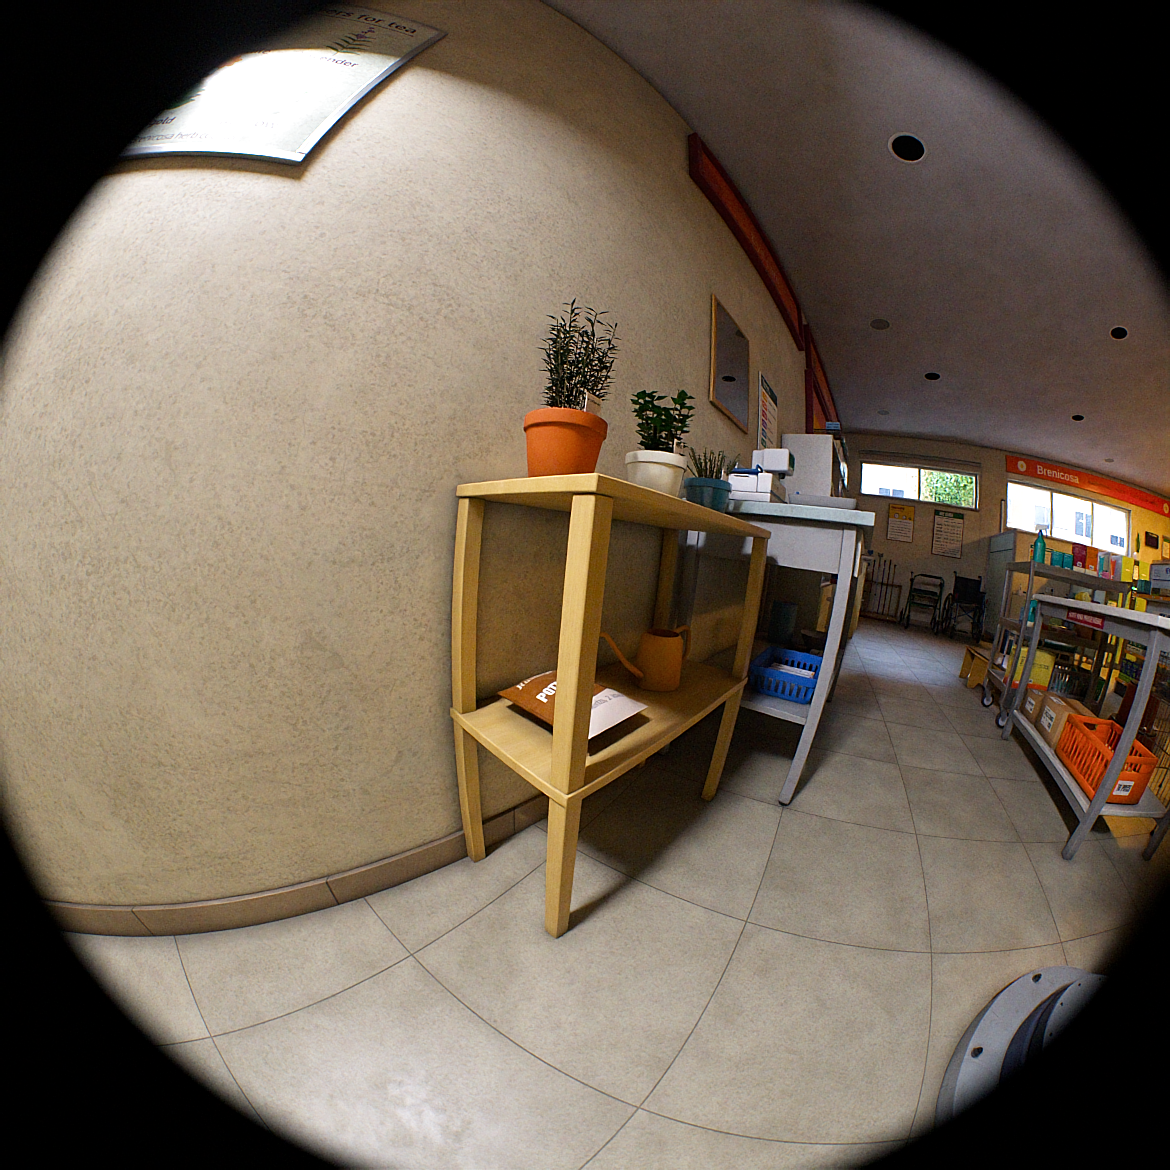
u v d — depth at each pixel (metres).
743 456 1.420
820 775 1.016
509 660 0.681
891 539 4.598
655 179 0.726
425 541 0.520
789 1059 0.156
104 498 0.140
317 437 0.365
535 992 0.332
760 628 1.908
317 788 0.405
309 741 0.400
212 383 0.230
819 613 1.785
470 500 0.528
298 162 0.145
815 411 2.641
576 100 0.407
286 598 0.369
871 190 0.834
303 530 0.376
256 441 0.302
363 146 0.204
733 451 1.332
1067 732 0.498
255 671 0.338
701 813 0.865
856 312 2.082
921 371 2.494
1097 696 0.928
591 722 0.512
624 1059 0.208
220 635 0.297
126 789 0.142
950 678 1.955
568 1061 0.201
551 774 0.421
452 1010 0.261
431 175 0.319
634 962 0.411
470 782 0.596
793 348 2.050
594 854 0.701
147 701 0.202
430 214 0.358
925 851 0.554
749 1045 0.206
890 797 0.829
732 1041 0.222
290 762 0.374
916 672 2.128
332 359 0.348
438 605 0.553
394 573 0.489
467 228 0.416
